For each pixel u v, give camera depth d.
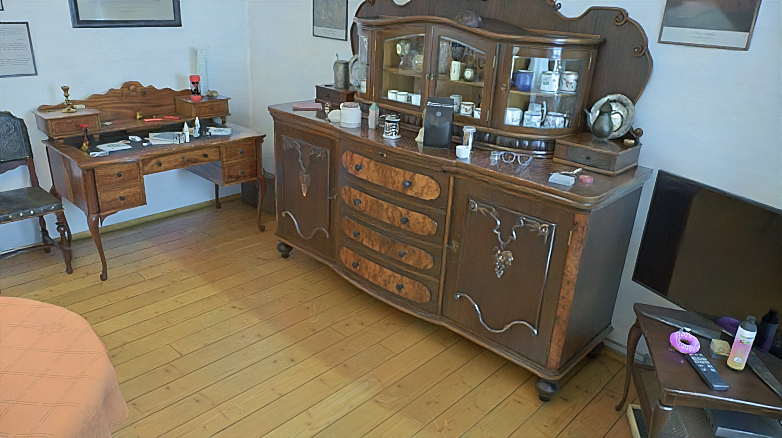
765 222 1.938
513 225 2.464
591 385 2.769
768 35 2.187
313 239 3.530
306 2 3.966
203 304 3.289
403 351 2.955
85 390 1.439
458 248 2.720
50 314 1.760
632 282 2.816
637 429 2.414
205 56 4.126
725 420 2.121
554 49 2.489
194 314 3.186
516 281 2.527
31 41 3.451
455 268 2.766
